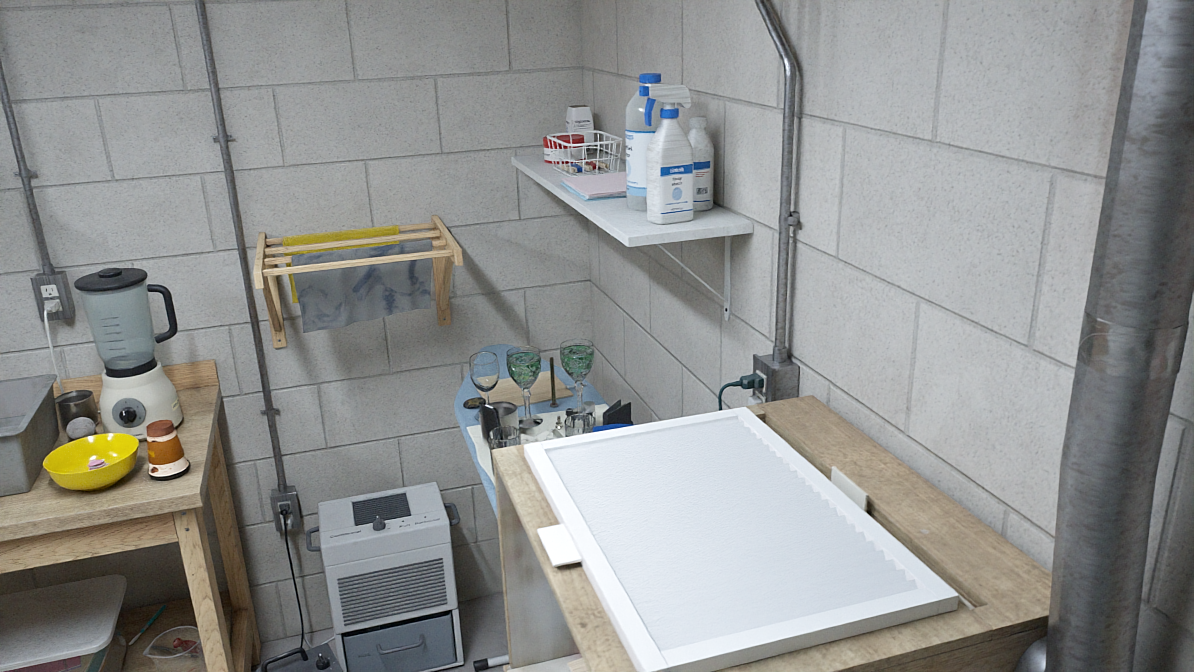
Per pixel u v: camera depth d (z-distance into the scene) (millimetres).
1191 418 849
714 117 1748
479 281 2622
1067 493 837
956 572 1036
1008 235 1043
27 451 1956
